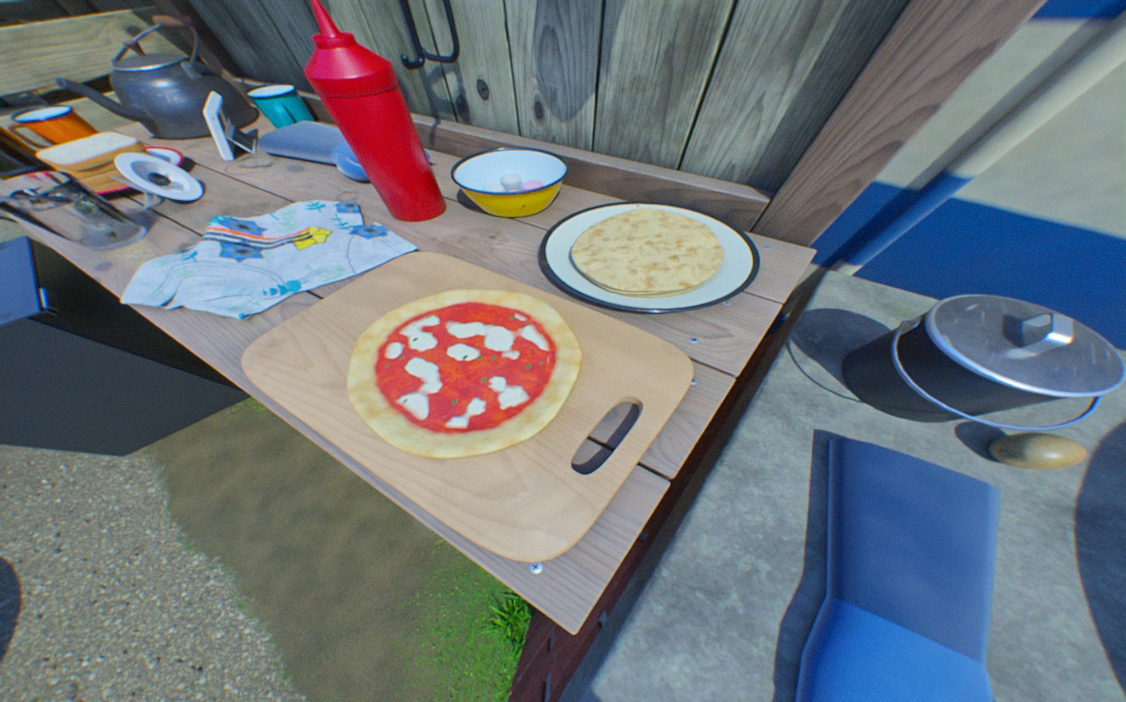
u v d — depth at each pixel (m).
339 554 0.932
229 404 1.210
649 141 0.426
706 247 0.375
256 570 0.915
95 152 0.507
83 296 0.880
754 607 0.261
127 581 0.909
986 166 0.389
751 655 0.244
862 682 0.211
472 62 0.458
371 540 0.951
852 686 0.211
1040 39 0.314
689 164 0.426
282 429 1.165
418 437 0.246
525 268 0.399
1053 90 0.323
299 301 0.376
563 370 0.278
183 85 0.608
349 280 0.395
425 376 0.282
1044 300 0.463
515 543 0.213
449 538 0.230
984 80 0.350
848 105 0.289
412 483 0.238
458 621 0.837
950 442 0.333
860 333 0.418
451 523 0.221
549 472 0.239
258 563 0.925
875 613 0.232
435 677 0.777
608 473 0.238
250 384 0.311
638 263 0.360
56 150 0.515
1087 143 0.344
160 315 0.369
